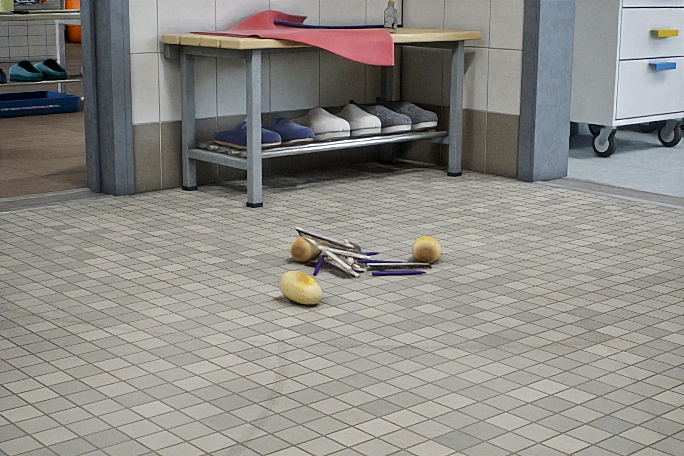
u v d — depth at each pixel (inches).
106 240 104.86
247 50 117.34
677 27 159.65
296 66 140.21
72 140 169.92
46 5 335.91
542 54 133.82
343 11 143.75
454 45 137.44
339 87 145.47
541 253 101.04
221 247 102.46
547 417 63.01
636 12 152.50
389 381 68.45
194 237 106.35
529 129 135.92
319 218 115.25
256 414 63.07
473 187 133.25
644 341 76.34
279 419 62.38
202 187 132.00
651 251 102.07
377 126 132.94
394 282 91.00
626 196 128.46
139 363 71.30
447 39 134.45
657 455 57.82
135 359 72.04
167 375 69.18
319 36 120.39
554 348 74.80
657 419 62.63
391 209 120.05
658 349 74.73
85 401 64.76
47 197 125.43
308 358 72.52
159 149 129.05
